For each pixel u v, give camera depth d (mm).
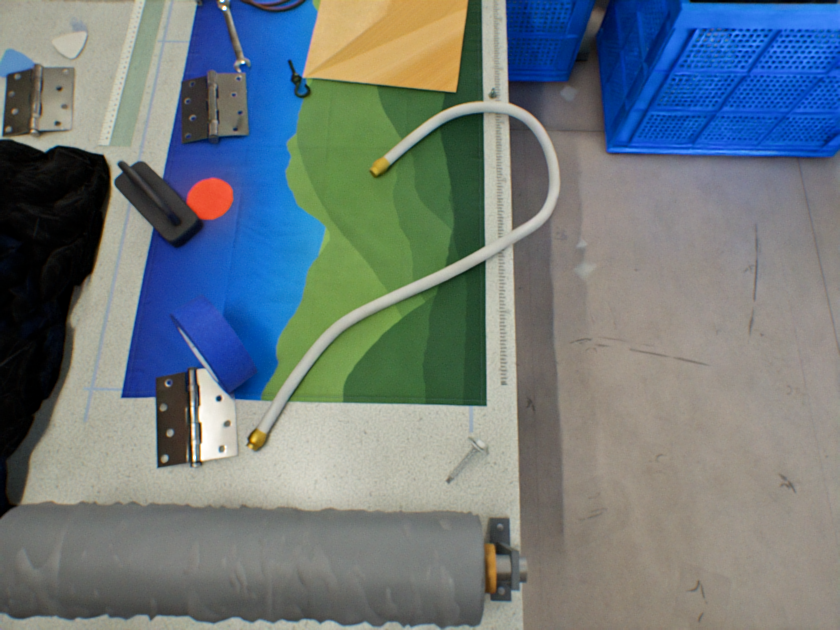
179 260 795
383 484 702
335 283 784
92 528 551
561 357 1569
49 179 786
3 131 858
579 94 1843
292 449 715
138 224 814
